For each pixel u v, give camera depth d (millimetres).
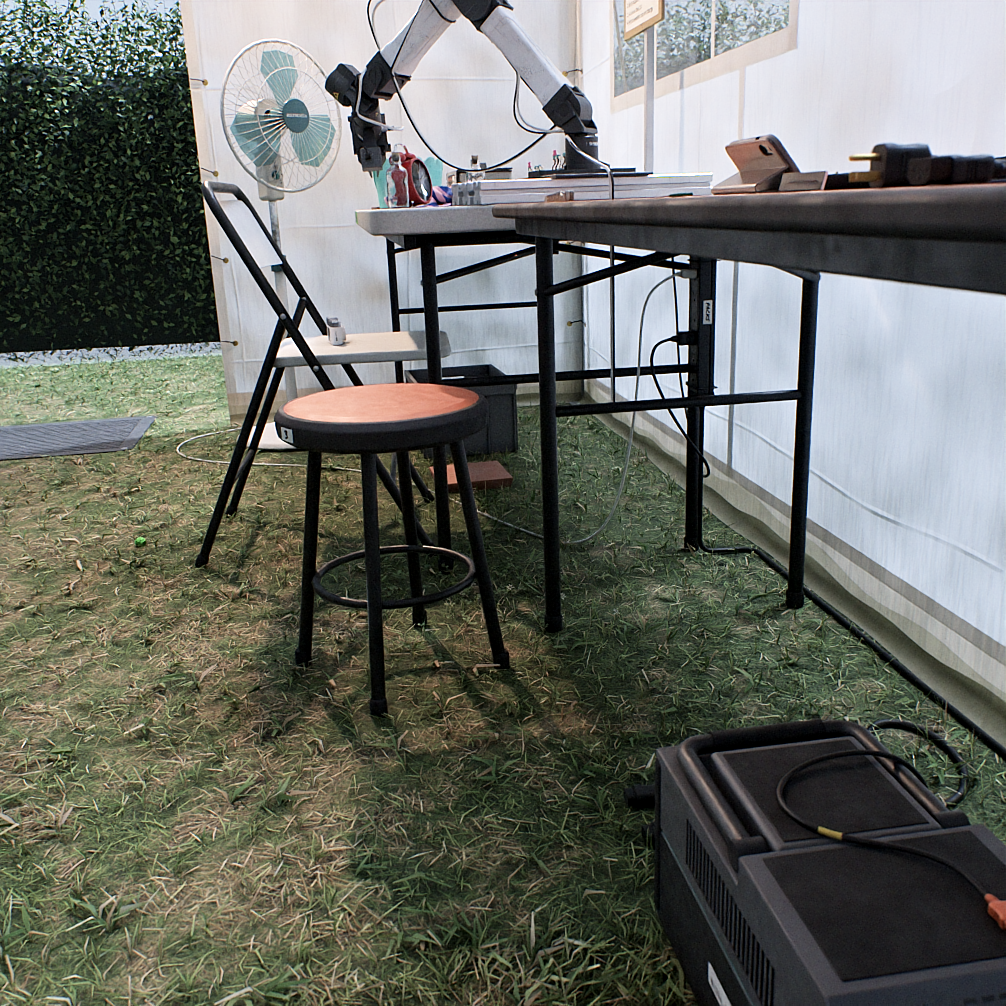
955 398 1459
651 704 1516
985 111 1340
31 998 978
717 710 1490
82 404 4165
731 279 2275
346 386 3673
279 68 2935
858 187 1321
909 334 1566
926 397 1533
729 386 2336
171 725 1487
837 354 1804
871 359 1687
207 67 3310
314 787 1334
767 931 747
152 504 2687
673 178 1866
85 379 4859
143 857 1203
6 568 2234
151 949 1051
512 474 2836
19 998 977
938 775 1273
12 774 1396
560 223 1282
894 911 729
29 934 1071
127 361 5401
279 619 1891
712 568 2058
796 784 890
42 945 1063
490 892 1116
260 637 1814
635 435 3141
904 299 1572
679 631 1767
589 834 1211
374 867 1146
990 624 1420
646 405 1695
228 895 1129
